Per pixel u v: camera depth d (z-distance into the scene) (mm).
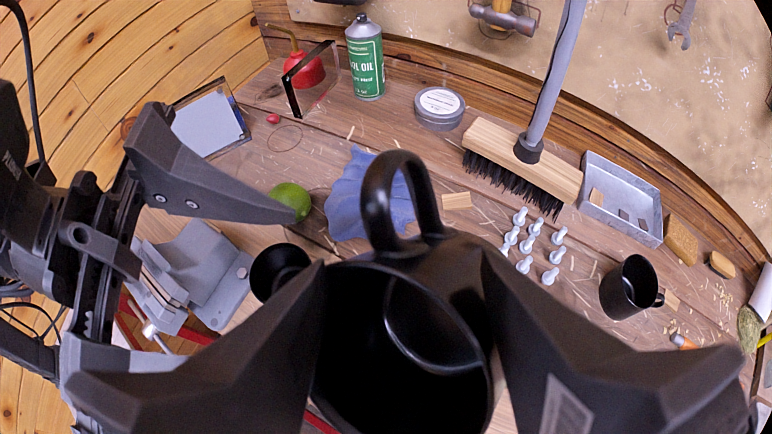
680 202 419
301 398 77
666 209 451
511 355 72
